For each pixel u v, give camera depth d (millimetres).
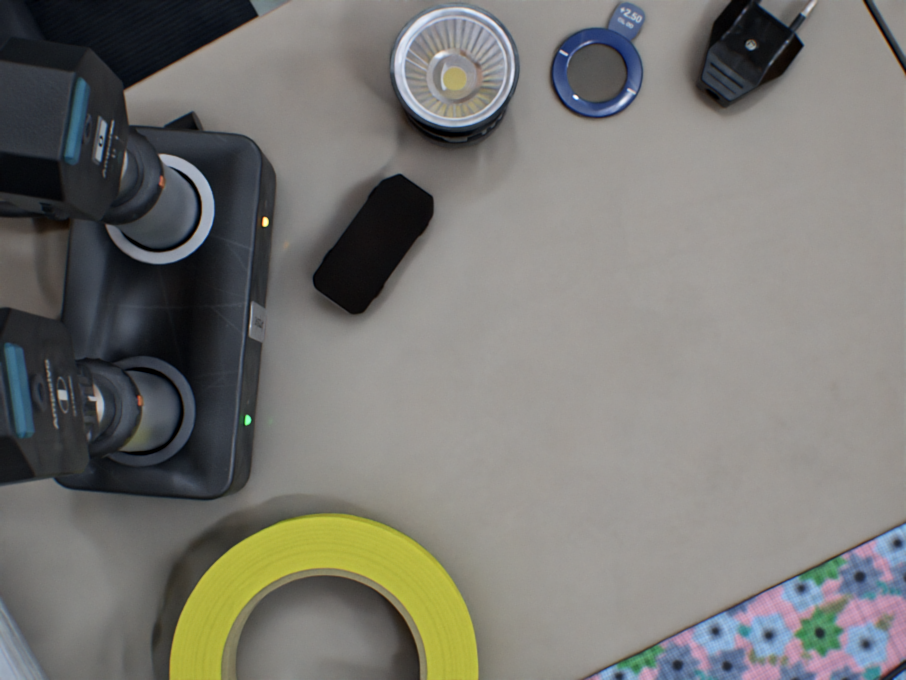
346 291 648
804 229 665
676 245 664
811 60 668
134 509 659
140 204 524
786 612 654
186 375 610
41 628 656
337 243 650
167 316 611
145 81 668
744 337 662
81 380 468
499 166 666
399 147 667
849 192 665
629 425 660
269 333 662
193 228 614
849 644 653
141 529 658
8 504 659
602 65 668
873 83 668
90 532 658
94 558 658
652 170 666
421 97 621
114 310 611
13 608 657
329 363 662
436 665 631
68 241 614
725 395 661
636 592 657
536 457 660
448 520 658
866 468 659
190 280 611
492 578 657
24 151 422
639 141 667
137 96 668
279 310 663
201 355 610
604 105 664
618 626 656
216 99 668
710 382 661
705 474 659
